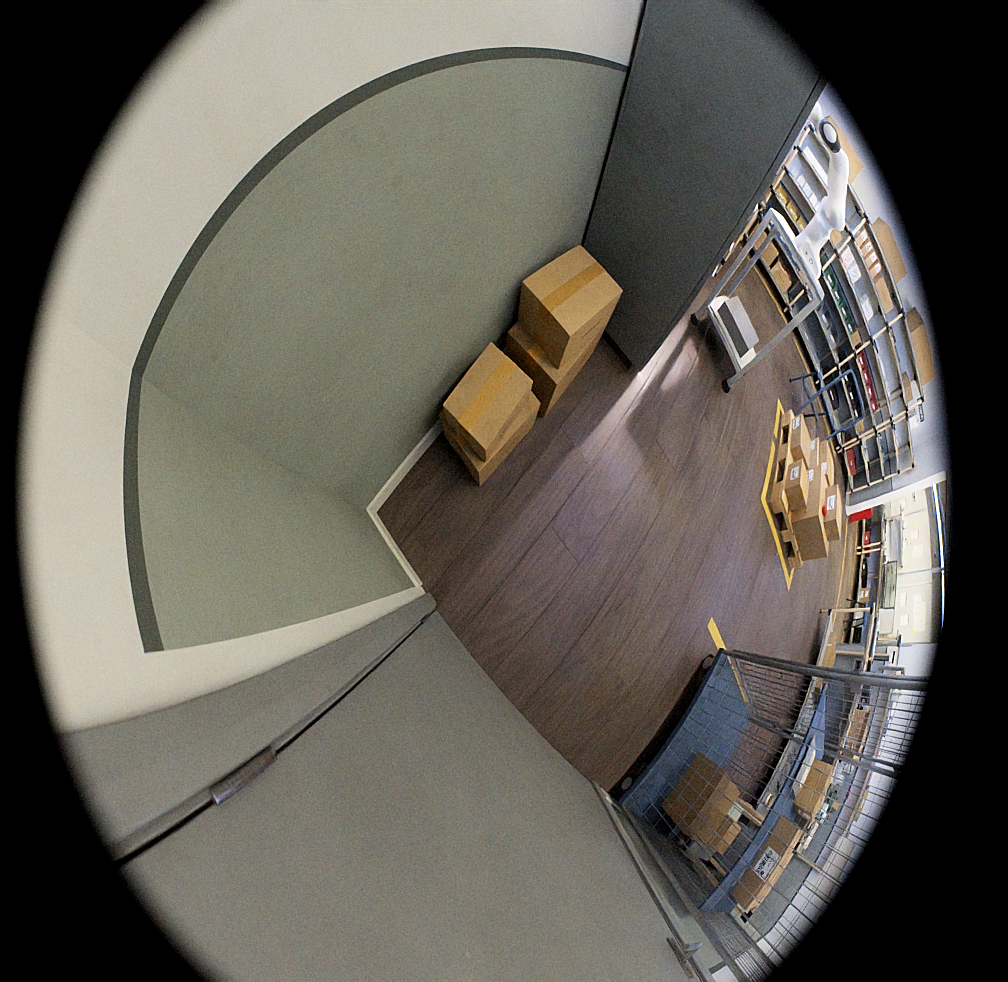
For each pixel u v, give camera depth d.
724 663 0.913
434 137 0.302
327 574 0.496
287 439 0.522
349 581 0.573
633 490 1.197
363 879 0.116
